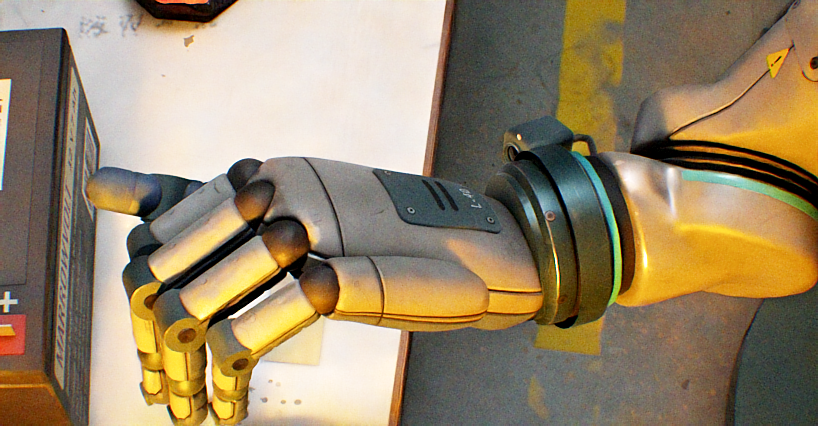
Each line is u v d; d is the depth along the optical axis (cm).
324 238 49.5
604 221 52.9
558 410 148.6
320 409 63.7
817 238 54.4
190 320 49.4
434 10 72.9
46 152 58.4
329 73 71.2
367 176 52.8
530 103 164.6
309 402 63.8
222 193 52.4
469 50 167.6
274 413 63.6
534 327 152.6
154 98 70.5
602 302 53.7
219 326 49.1
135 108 70.3
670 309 153.6
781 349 146.5
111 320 65.4
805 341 146.9
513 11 170.1
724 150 53.8
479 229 52.2
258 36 72.1
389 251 50.4
